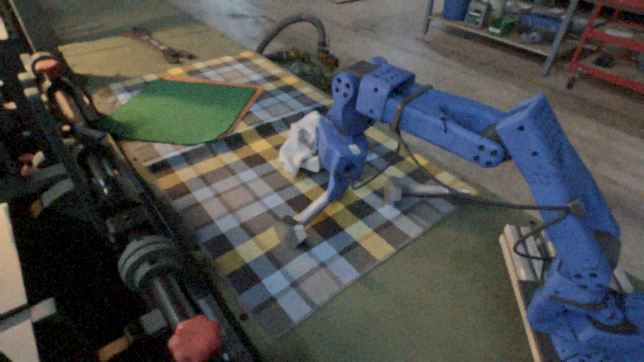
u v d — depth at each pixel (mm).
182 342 273
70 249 655
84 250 673
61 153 362
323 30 1907
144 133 664
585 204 281
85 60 927
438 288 437
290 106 772
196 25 1172
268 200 545
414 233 503
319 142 398
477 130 313
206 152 628
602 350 327
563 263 295
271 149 647
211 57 968
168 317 339
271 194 555
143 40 1023
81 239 658
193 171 592
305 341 381
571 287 282
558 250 265
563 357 332
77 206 622
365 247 481
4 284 419
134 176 559
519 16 3624
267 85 846
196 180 574
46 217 597
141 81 841
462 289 437
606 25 2965
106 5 1321
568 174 258
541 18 3347
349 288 433
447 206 548
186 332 280
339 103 338
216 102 763
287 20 1865
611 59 2929
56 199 593
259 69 914
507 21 3543
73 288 699
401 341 384
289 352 371
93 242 676
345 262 461
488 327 400
